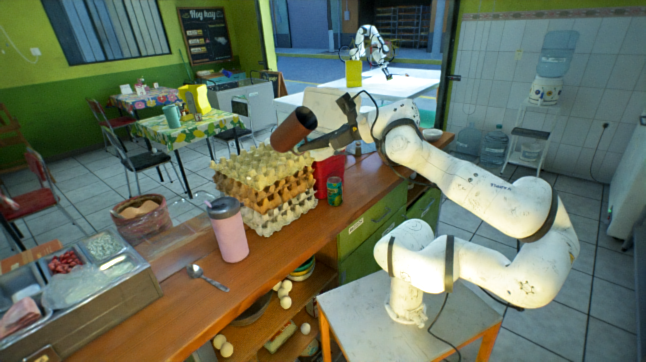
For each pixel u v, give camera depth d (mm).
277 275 986
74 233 2843
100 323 802
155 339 797
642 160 2131
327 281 1334
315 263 1431
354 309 945
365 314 927
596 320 1827
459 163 656
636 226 2174
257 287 936
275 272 987
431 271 651
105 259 888
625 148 2984
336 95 1389
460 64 3622
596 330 1771
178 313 865
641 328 1499
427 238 779
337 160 1344
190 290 937
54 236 2816
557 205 565
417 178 2090
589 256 2288
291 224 1212
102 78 4585
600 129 3046
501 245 2437
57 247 1176
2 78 3814
